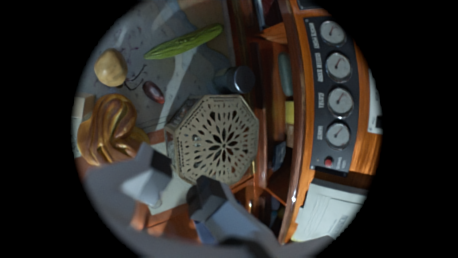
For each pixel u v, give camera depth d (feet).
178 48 0.795
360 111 0.577
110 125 0.608
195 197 0.222
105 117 0.599
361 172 0.620
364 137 0.584
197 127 0.843
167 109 0.938
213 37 0.929
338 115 0.673
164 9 0.745
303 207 0.903
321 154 0.813
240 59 1.221
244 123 1.054
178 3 0.787
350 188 0.648
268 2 1.208
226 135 0.976
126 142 0.662
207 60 1.043
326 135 0.748
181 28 0.866
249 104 1.360
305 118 0.835
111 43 0.605
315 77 0.720
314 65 0.699
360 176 0.626
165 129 0.918
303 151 0.896
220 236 0.186
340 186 0.702
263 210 1.734
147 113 0.861
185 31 0.890
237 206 0.200
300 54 0.723
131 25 0.649
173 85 0.932
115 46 0.630
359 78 0.529
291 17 0.654
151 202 0.167
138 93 0.802
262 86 1.302
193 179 0.879
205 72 1.054
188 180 0.859
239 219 0.183
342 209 0.655
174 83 0.934
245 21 1.179
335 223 0.695
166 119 0.945
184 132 0.801
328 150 0.772
